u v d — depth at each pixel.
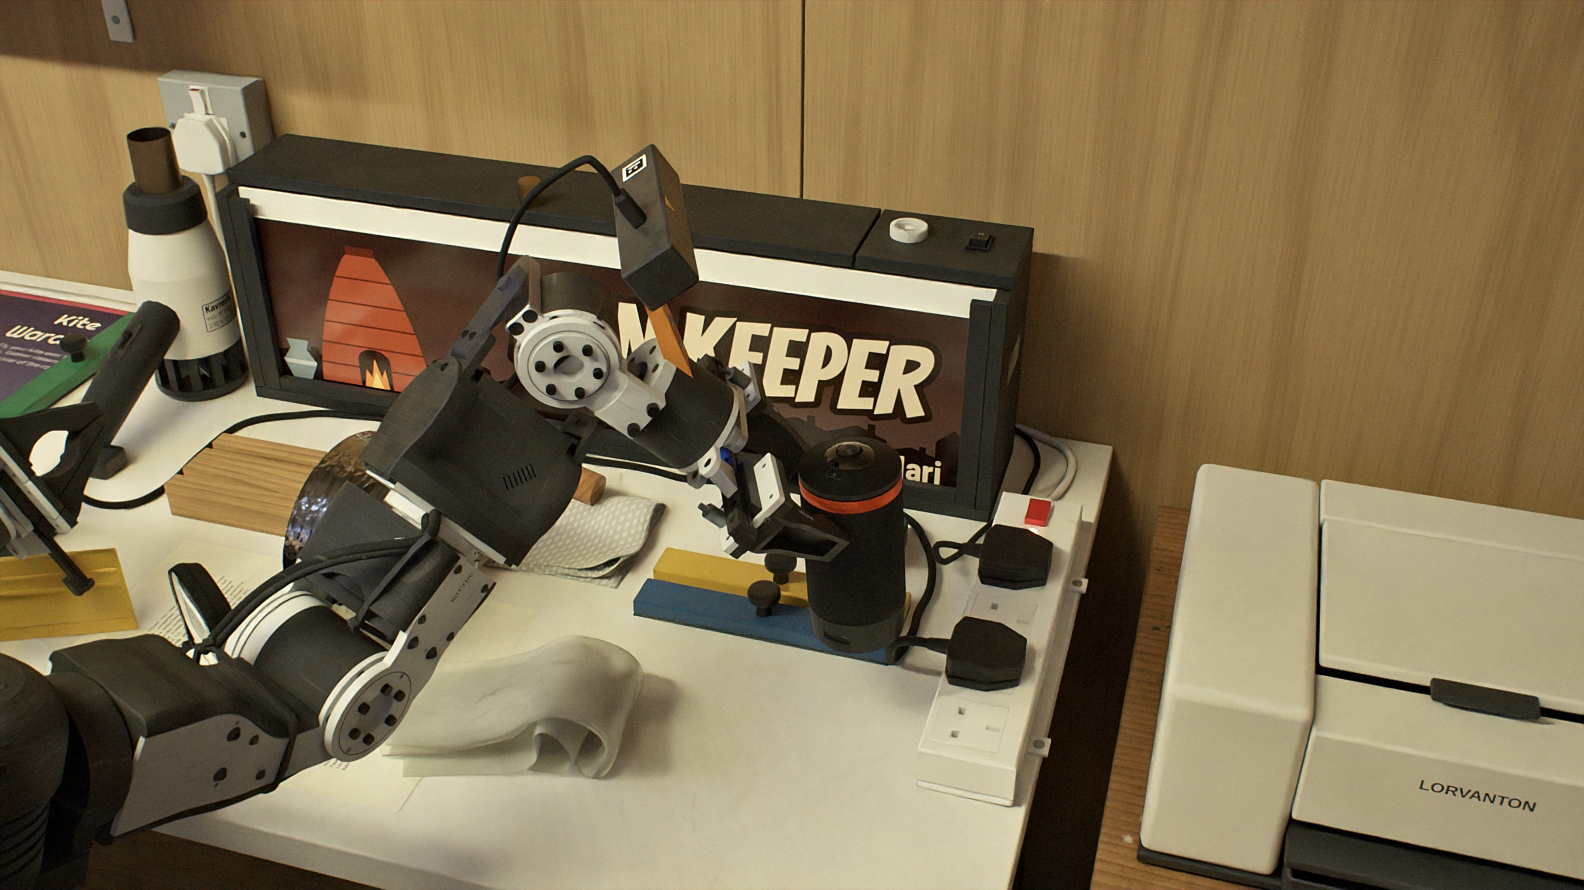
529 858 0.932
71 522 1.032
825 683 1.067
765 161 1.290
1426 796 0.903
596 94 1.304
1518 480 1.242
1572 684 0.921
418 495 0.780
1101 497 1.268
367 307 1.313
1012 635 1.026
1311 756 0.912
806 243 1.180
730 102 1.272
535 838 0.946
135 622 1.105
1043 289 1.277
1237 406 1.280
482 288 1.269
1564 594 0.994
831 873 0.924
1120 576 1.400
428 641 0.790
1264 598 0.988
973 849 0.941
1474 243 1.157
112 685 0.660
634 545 1.182
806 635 1.090
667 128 1.301
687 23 1.248
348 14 1.333
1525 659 0.940
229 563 1.177
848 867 0.928
